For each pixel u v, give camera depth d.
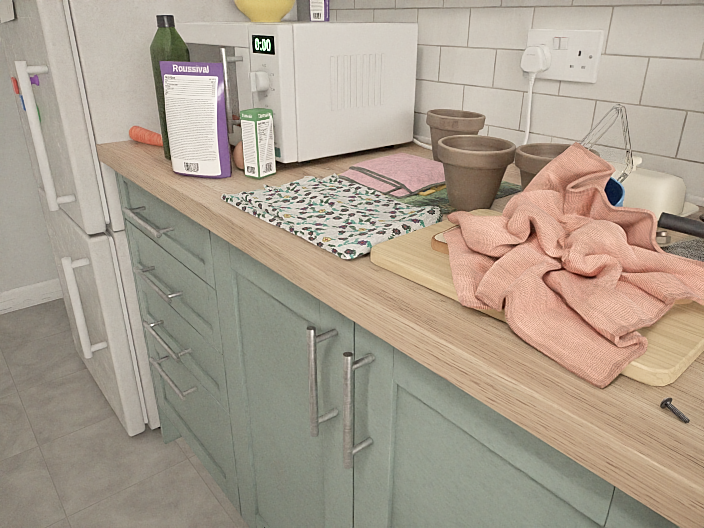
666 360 0.449
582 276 0.553
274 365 0.901
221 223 0.828
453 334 0.515
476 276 0.559
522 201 0.557
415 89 1.285
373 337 0.642
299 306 0.765
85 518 1.412
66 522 1.400
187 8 1.331
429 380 0.581
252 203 0.833
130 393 1.573
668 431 0.395
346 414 0.652
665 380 0.439
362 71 1.091
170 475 1.544
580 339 0.473
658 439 0.388
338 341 0.706
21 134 2.222
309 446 0.876
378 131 1.168
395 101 1.171
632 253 0.526
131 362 1.545
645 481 0.376
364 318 0.593
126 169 1.139
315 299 0.725
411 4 1.229
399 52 1.134
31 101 1.220
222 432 1.184
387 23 1.093
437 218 0.756
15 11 1.336
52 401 1.840
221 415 1.160
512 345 0.498
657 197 0.773
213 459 1.314
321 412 0.812
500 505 0.555
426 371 0.581
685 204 0.830
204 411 1.276
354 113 1.112
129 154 1.185
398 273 0.631
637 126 0.916
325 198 0.833
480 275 0.569
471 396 0.536
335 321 0.699
